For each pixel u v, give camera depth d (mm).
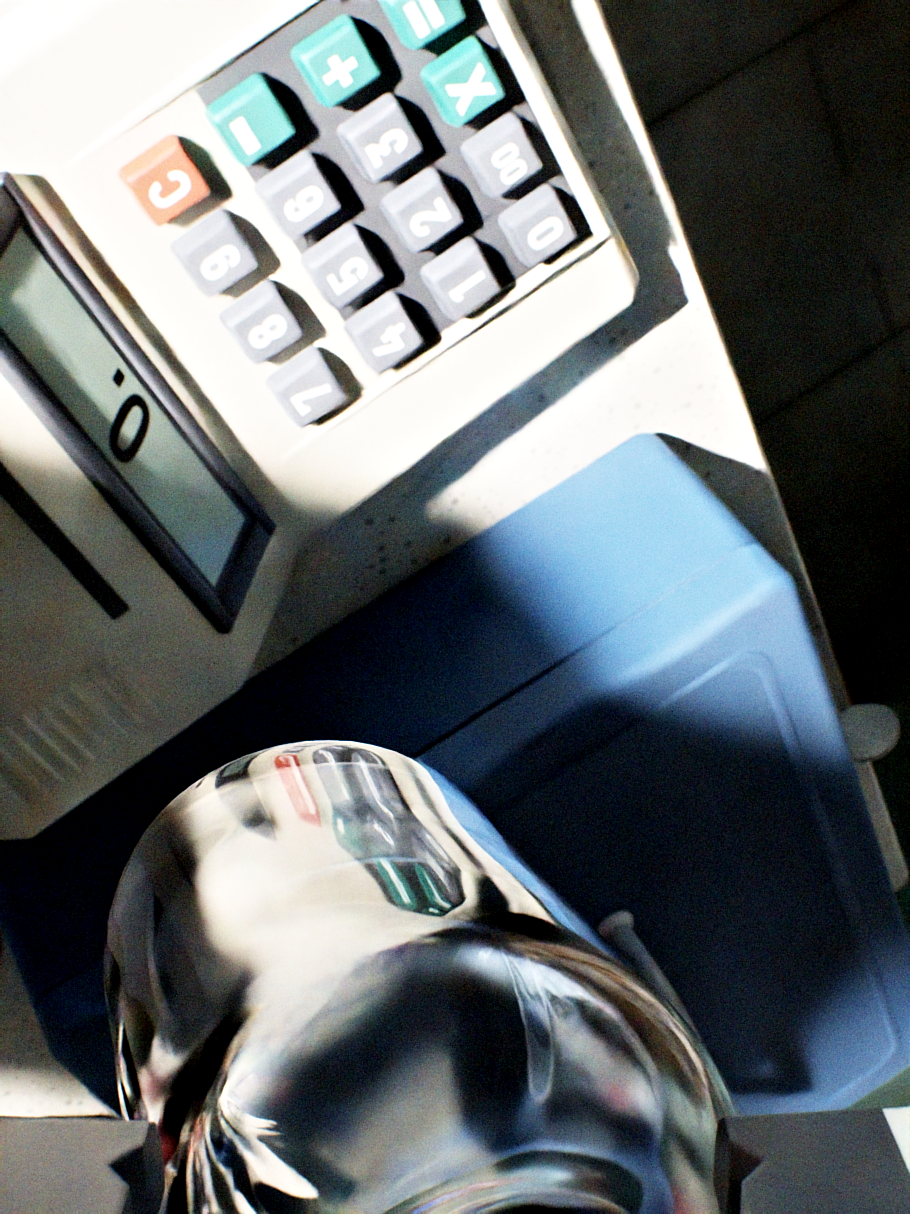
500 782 511
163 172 415
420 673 535
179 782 541
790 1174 102
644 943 588
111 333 431
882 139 1792
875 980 668
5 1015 603
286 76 422
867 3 1685
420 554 562
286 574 499
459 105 438
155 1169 110
